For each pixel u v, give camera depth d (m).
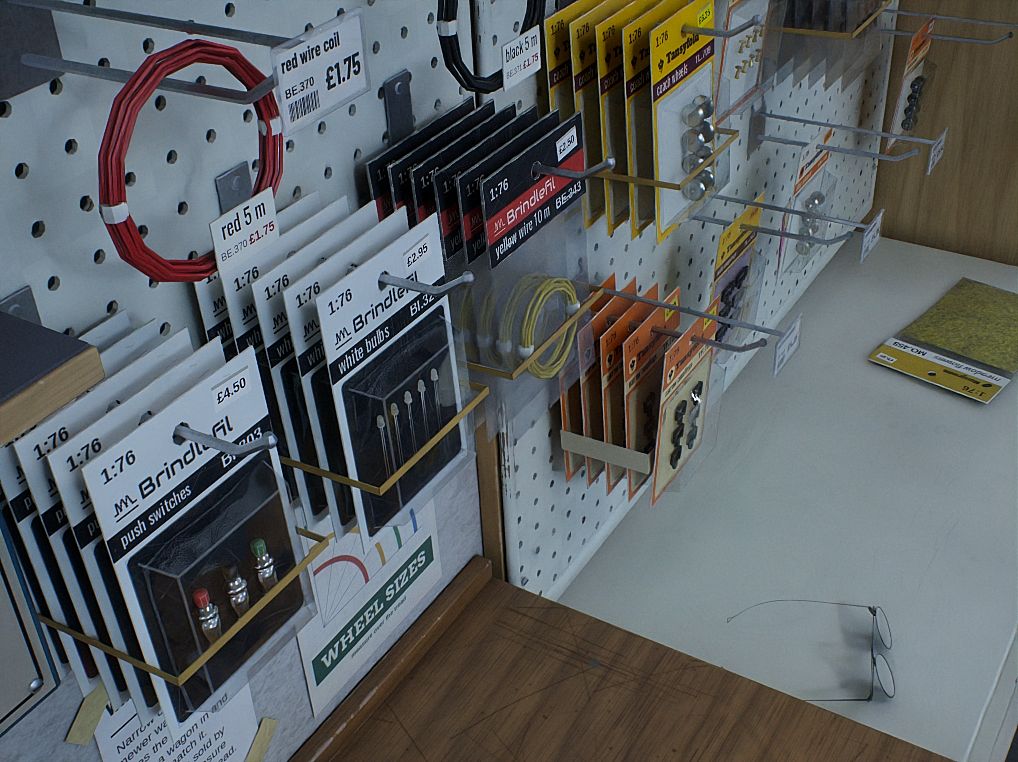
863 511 1.204
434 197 0.661
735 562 1.154
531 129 0.675
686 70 0.797
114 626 0.500
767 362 1.418
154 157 0.547
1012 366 1.371
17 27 0.467
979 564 1.138
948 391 1.358
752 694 0.871
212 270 0.470
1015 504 1.203
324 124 0.642
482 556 0.989
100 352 0.534
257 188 0.487
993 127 1.515
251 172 0.603
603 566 1.157
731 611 1.103
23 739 0.610
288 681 0.798
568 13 0.800
